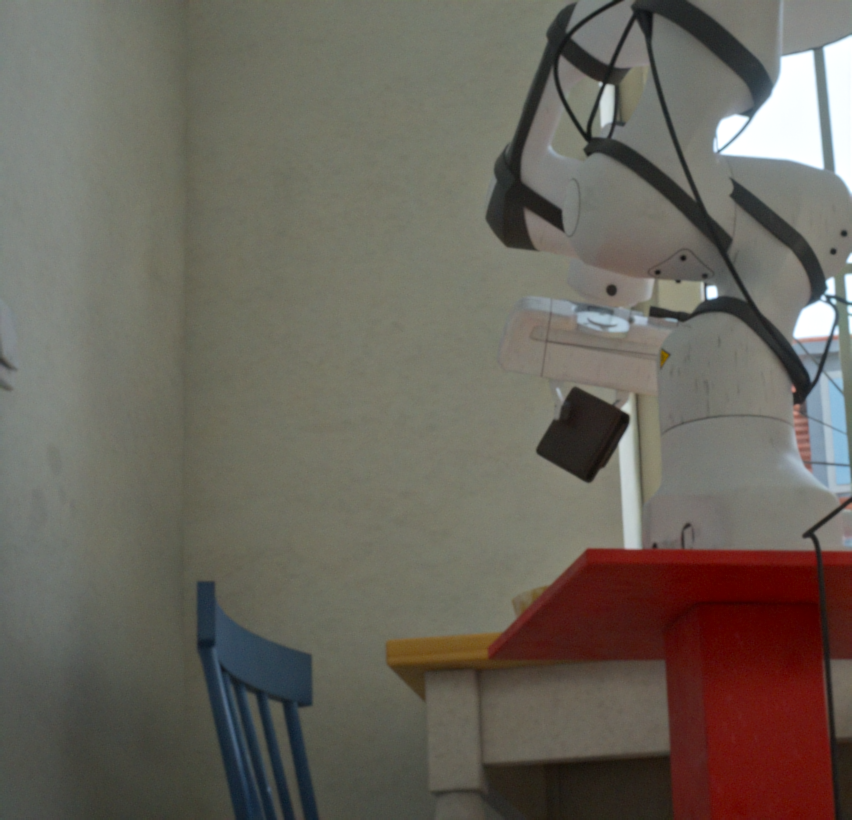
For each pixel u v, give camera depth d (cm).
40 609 250.0
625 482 309.5
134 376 292.7
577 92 322.9
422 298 315.4
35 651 247.0
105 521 275.6
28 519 249.0
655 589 187.3
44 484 255.3
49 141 267.5
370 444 309.4
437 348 312.8
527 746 226.4
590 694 227.4
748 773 188.2
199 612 244.6
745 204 205.1
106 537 275.3
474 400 309.8
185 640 303.2
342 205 321.2
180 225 320.3
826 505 189.8
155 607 292.2
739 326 201.0
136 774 277.4
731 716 189.5
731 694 190.1
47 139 266.8
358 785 294.4
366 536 305.3
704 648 190.9
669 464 199.8
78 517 265.8
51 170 267.3
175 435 308.7
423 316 314.5
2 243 248.9
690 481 194.6
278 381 313.8
